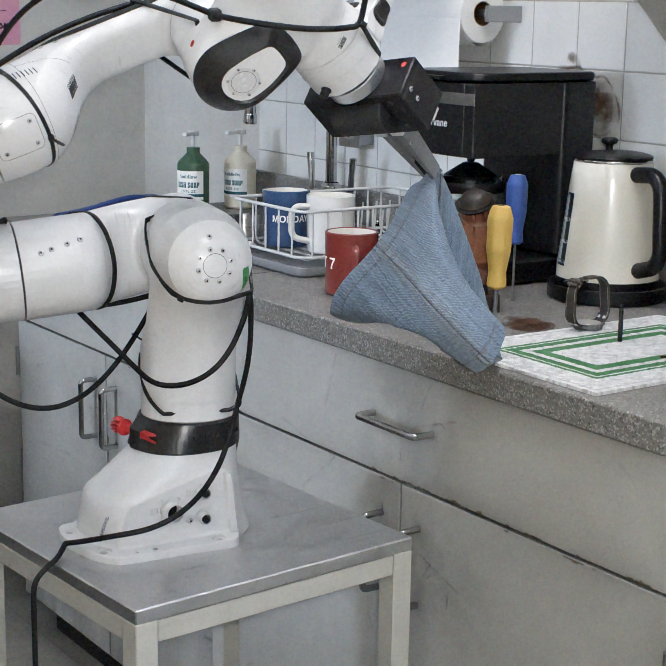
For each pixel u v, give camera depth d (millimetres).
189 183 3181
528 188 2485
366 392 2133
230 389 1746
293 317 2212
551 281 2347
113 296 1719
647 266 2221
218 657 2094
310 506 1877
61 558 1689
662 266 2211
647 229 2265
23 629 3308
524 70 2418
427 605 2071
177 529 1721
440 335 1727
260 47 1519
